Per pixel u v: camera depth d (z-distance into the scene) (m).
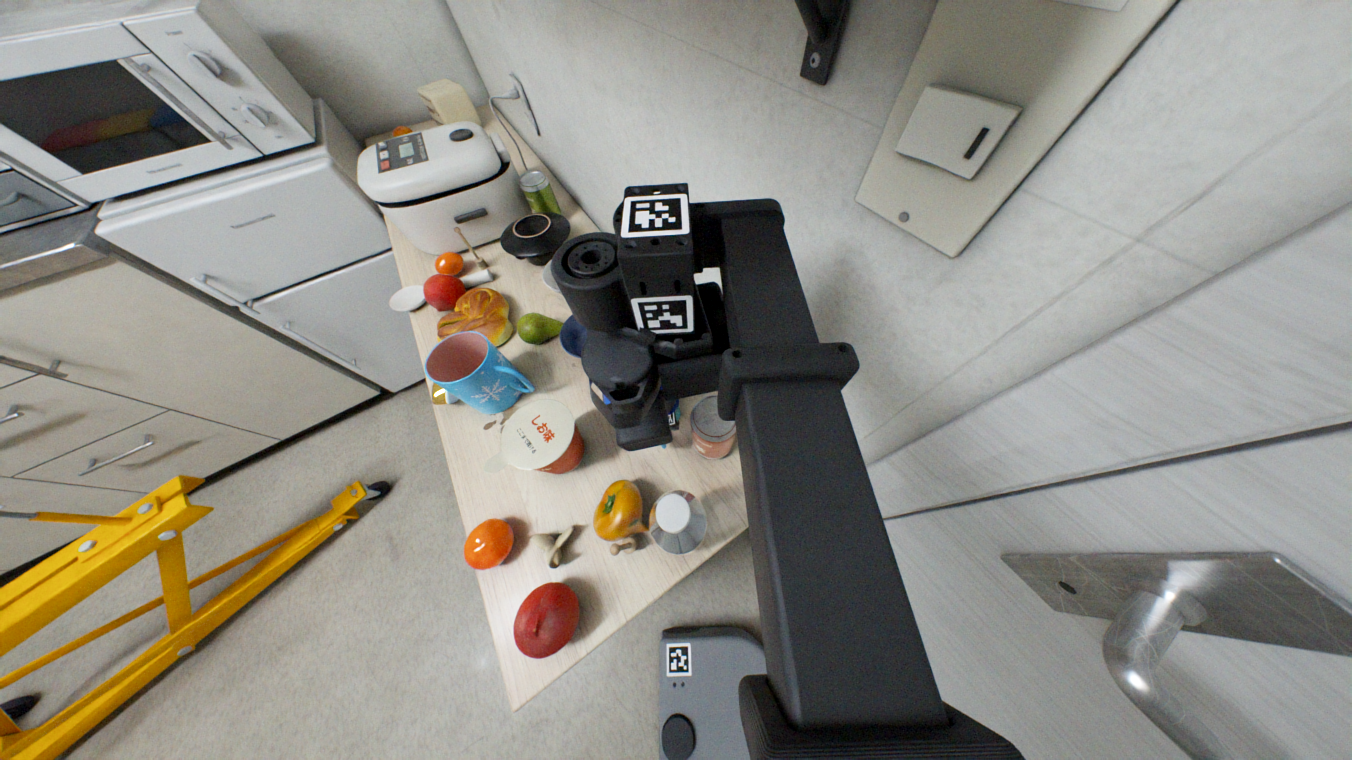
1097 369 0.144
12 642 0.658
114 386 0.878
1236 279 0.105
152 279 0.783
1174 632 0.163
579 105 0.540
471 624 0.986
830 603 0.081
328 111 1.035
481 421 0.569
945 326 0.207
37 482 0.929
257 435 1.180
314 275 0.955
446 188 0.685
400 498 1.191
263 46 0.860
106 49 0.617
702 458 0.519
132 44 0.628
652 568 0.443
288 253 0.889
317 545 1.086
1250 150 0.100
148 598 1.057
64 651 0.829
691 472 0.508
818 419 0.107
